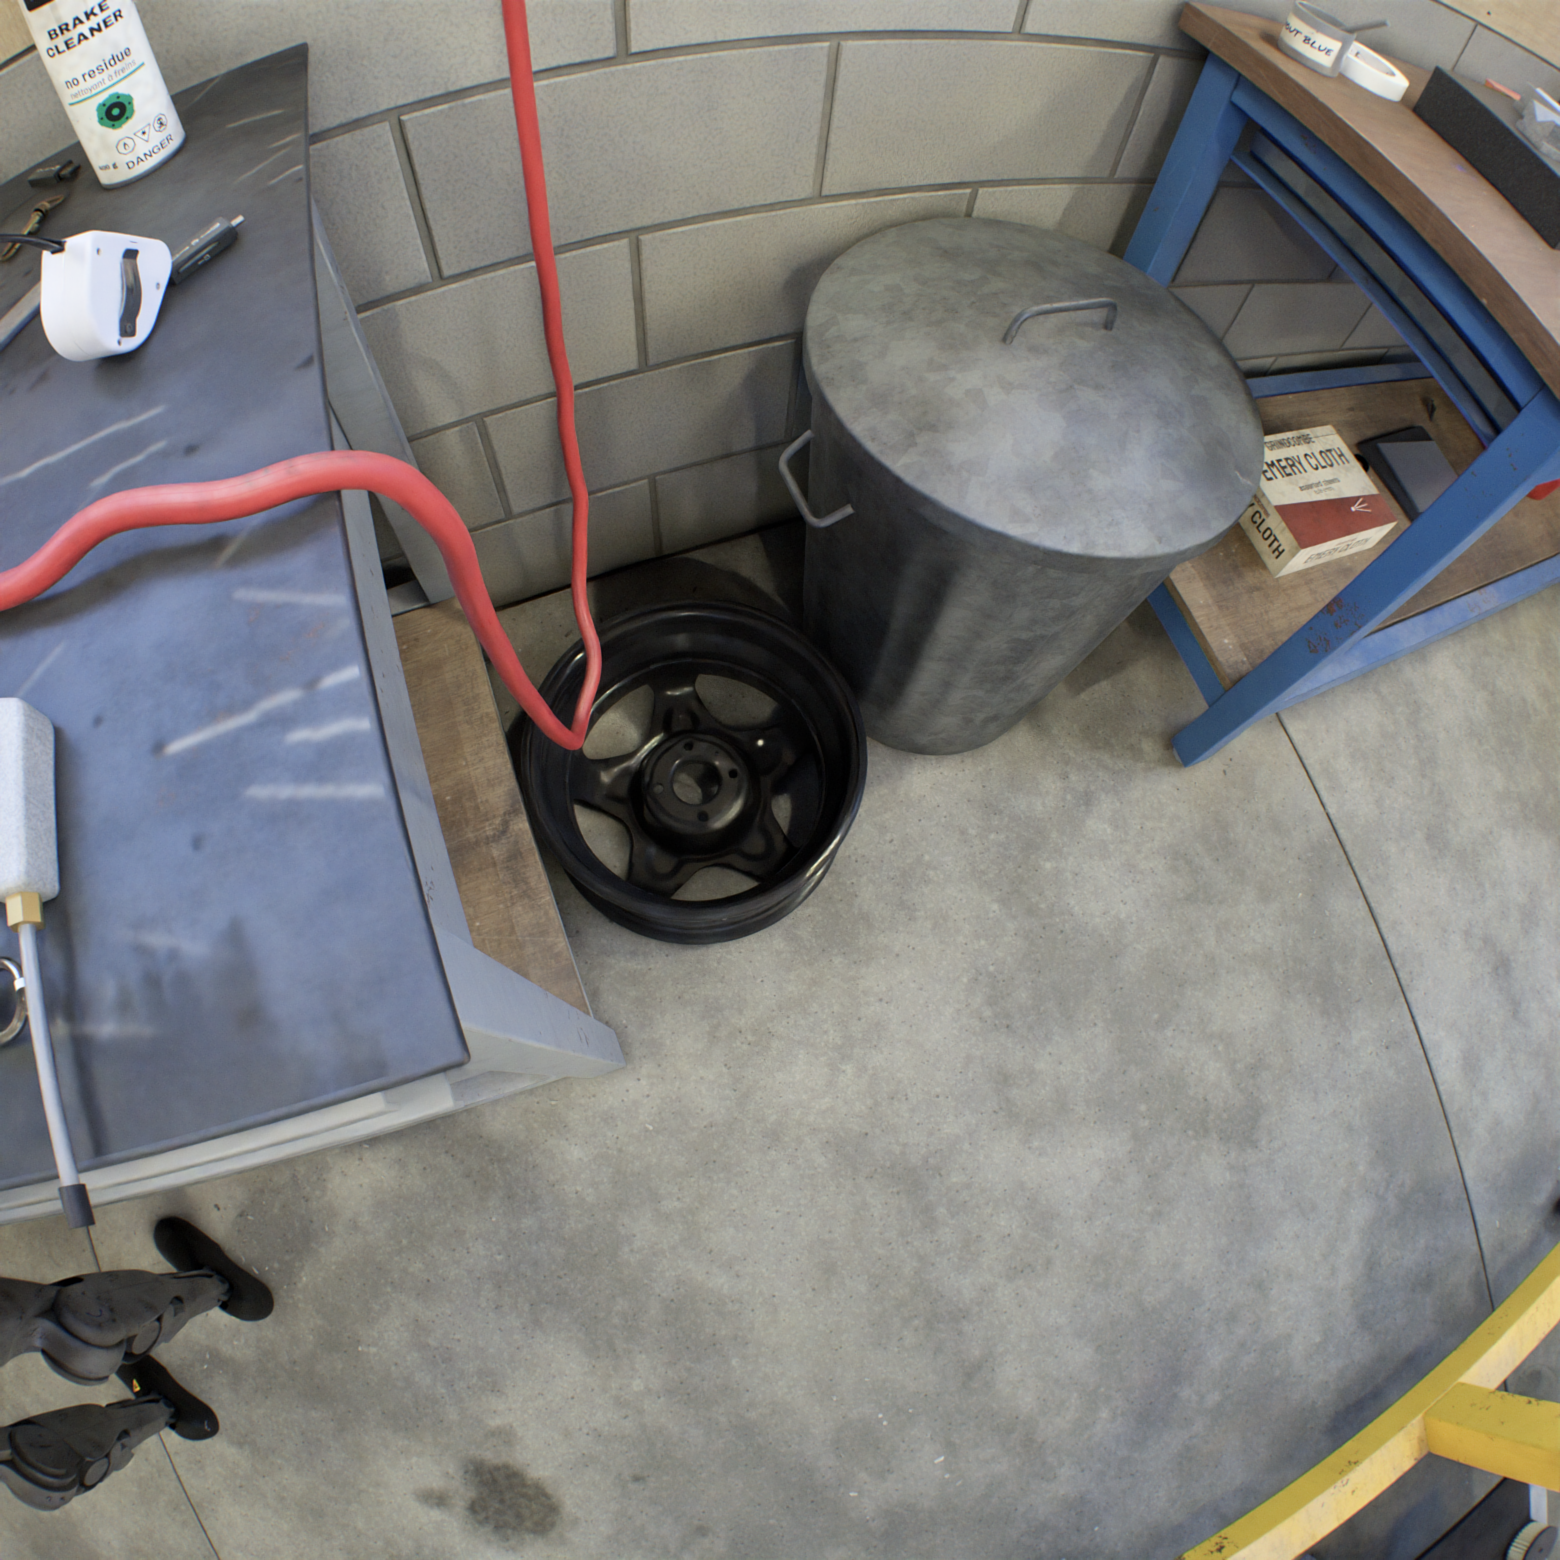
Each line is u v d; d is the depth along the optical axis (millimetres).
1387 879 1205
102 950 234
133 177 380
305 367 317
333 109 523
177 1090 222
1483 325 523
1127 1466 903
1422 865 1215
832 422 728
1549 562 1228
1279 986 1143
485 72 548
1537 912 1192
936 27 618
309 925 241
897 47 635
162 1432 849
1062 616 806
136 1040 226
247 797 254
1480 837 1237
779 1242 1015
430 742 1007
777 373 1041
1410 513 1209
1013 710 1088
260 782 256
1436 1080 1093
